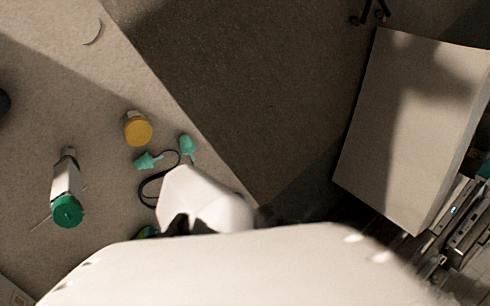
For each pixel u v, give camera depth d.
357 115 1.930
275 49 1.472
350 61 1.771
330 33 1.595
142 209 0.569
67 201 0.303
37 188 0.436
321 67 1.675
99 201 0.512
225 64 1.377
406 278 0.055
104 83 0.429
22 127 0.384
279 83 1.581
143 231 0.563
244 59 1.414
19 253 0.463
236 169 1.698
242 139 1.626
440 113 1.450
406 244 1.857
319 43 1.590
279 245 0.083
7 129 0.373
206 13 1.213
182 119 0.530
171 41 1.198
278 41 1.458
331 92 1.805
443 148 1.453
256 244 0.086
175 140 0.541
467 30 2.411
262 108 1.600
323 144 1.980
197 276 0.062
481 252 1.991
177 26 1.179
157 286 0.058
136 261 0.077
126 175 0.520
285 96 1.641
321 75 1.703
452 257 1.827
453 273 2.006
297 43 1.519
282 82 1.588
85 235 0.525
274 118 1.671
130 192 0.539
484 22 2.515
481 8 2.364
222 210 0.187
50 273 0.515
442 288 1.982
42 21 0.340
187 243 0.095
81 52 0.388
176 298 0.052
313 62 1.630
